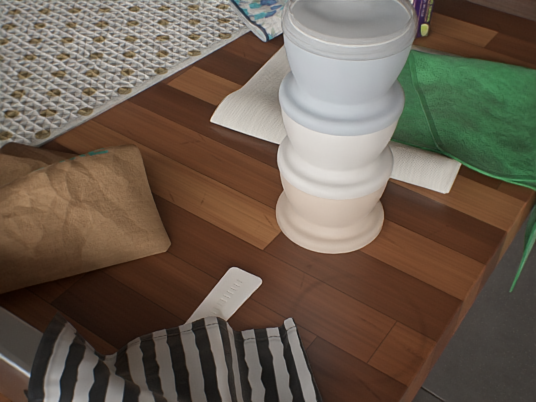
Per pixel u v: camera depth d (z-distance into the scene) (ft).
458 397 4.026
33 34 2.165
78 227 1.445
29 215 1.410
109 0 2.340
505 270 4.758
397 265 1.487
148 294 1.417
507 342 4.317
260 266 1.479
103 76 1.996
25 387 1.125
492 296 4.586
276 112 1.819
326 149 1.322
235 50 2.130
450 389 4.064
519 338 4.341
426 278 1.462
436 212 1.611
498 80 1.942
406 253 1.514
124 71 2.018
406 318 1.383
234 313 1.385
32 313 1.377
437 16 2.312
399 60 1.220
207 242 1.528
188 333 1.279
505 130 1.823
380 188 1.439
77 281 1.440
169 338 1.270
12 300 1.400
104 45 2.123
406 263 1.492
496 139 1.793
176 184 1.668
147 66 2.039
